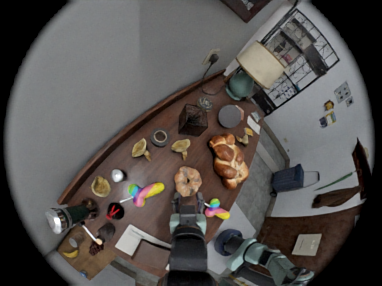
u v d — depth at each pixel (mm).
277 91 1239
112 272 342
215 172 400
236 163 379
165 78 294
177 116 427
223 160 374
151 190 274
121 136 283
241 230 497
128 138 329
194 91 516
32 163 51
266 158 1695
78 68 75
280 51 821
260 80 402
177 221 138
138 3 54
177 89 431
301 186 1032
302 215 765
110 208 218
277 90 1165
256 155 1726
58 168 127
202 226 134
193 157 390
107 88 153
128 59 140
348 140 451
